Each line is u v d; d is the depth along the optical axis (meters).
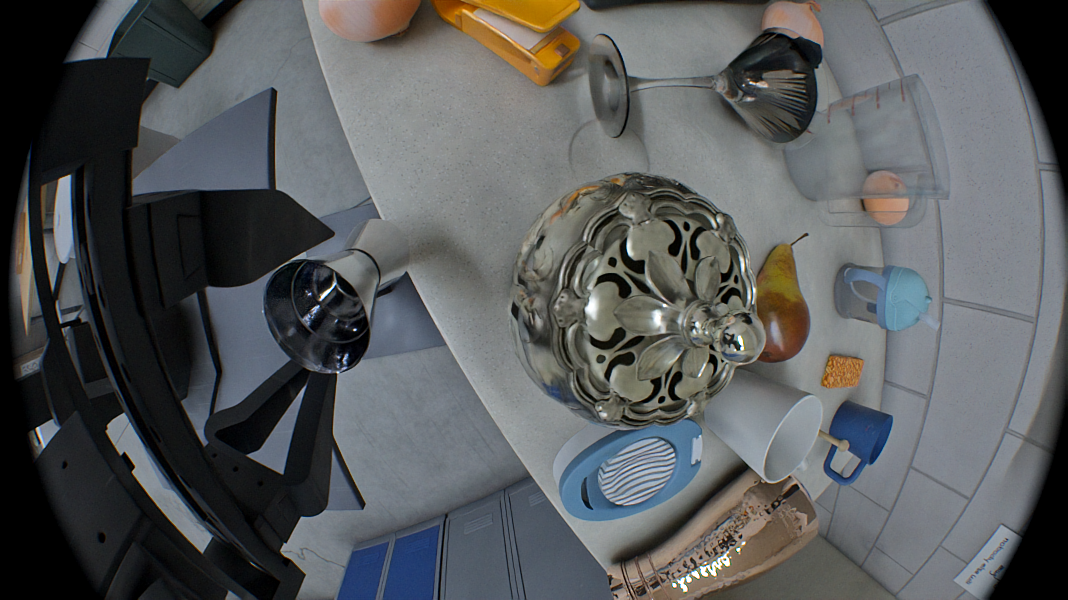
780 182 0.255
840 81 0.256
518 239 0.218
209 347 0.196
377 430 1.103
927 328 0.258
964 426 0.168
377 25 0.141
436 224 0.207
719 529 0.226
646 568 0.239
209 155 0.177
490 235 0.214
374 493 1.135
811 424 0.203
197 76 0.668
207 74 0.689
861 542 0.442
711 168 0.238
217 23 0.618
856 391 0.345
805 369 0.298
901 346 0.322
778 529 0.193
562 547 0.824
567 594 0.651
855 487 0.484
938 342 0.236
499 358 0.228
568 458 0.229
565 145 0.214
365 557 1.022
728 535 0.215
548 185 0.217
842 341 0.312
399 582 0.848
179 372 0.171
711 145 0.235
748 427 0.206
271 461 0.229
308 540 1.101
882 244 0.316
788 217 0.262
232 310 0.206
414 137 0.195
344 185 0.961
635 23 0.208
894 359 0.343
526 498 1.110
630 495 0.231
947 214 0.175
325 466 0.086
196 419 0.196
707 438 0.278
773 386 0.214
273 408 0.090
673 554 0.237
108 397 0.082
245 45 0.723
